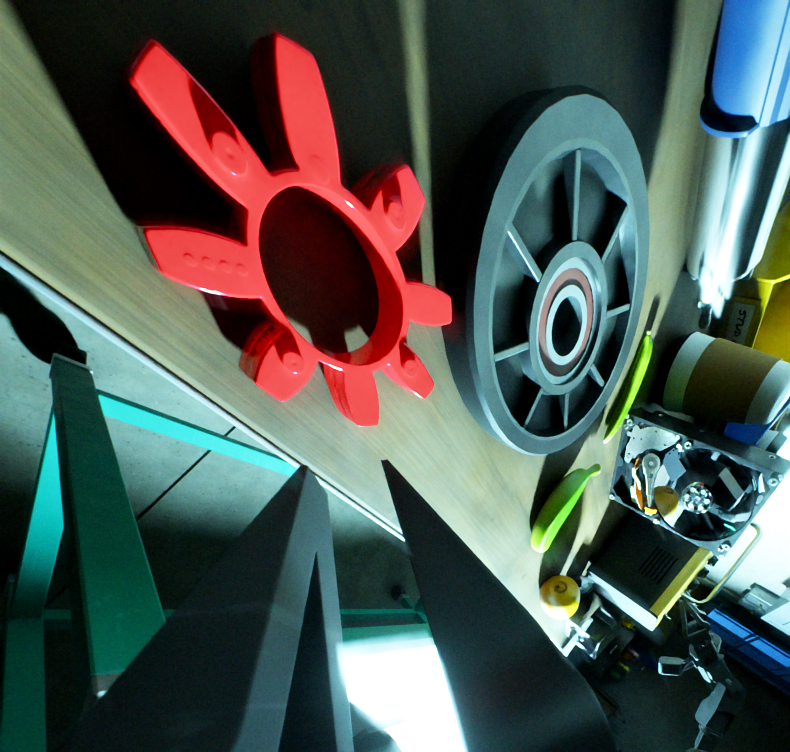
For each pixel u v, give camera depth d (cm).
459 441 17.5
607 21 11.6
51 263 7.0
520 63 10.6
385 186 8.6
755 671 177.7
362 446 13.9
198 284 7.4
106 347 55.2
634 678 292.8
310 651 6.5
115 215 7.2
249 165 7.0
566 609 35.4
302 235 9.3
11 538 59.4
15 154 6.2
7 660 47.7
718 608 136.3
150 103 6.0
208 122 6.4
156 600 23.0
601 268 15.2
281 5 7.2
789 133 15.1
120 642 19.3
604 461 31.2
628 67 12.9
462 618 5.2
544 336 15.4
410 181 8.9
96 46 6.1
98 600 20.7
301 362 9.3
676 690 279.9
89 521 25.7
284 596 5.2
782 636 124.2
